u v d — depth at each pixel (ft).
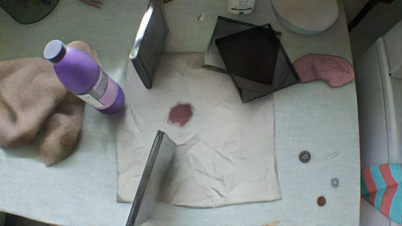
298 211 1.452
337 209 1.445
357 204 1.447
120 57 1.754
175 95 1.666
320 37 1.776
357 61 2.151
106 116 1.637
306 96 1.652
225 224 1.444
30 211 1.465
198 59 1.732
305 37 1.776
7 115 1.636
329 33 1.786
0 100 1.632
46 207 1.474
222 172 1.527
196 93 1.667
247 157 1.549
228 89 1.671
